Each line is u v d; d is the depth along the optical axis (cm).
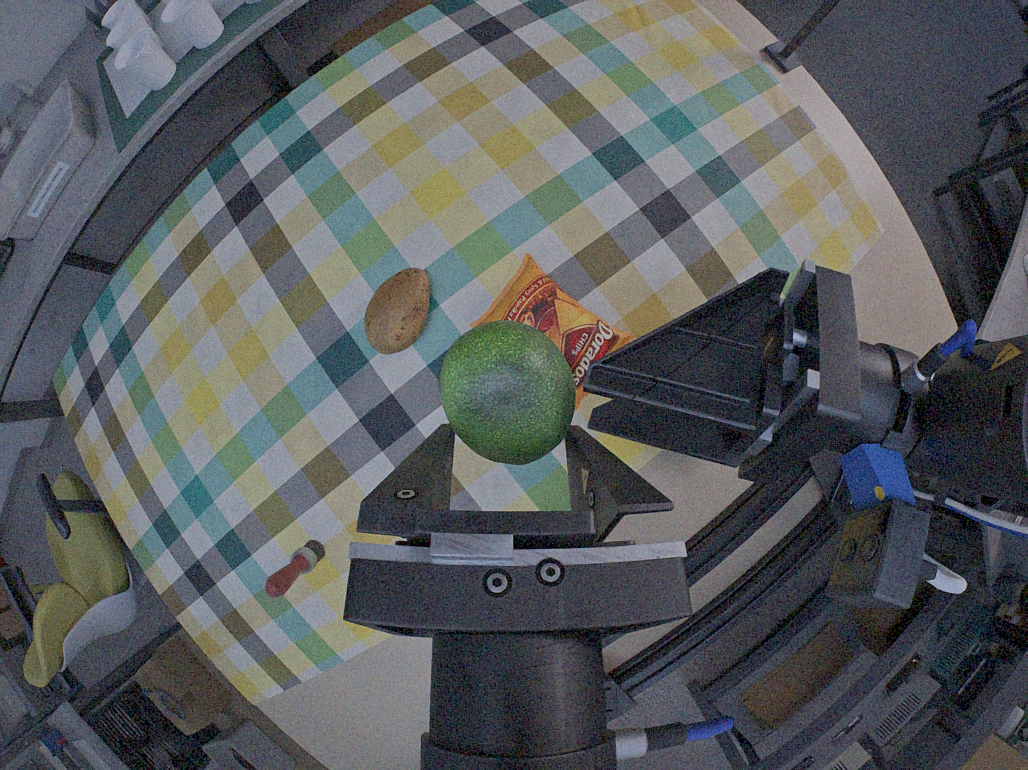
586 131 48.3
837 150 48.7
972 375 8.5
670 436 19.1
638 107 48.3
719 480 49.5
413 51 47.8
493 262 48.6
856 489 14.2
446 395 16.9
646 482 13.4
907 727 70.1
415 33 47.7
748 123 48.4
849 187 48.7
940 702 64.9
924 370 11.0
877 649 106.8
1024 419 5.7
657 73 48.2
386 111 48.0
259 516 49.0
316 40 108.7
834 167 48.6
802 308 14.8
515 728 7.9
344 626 49.4
